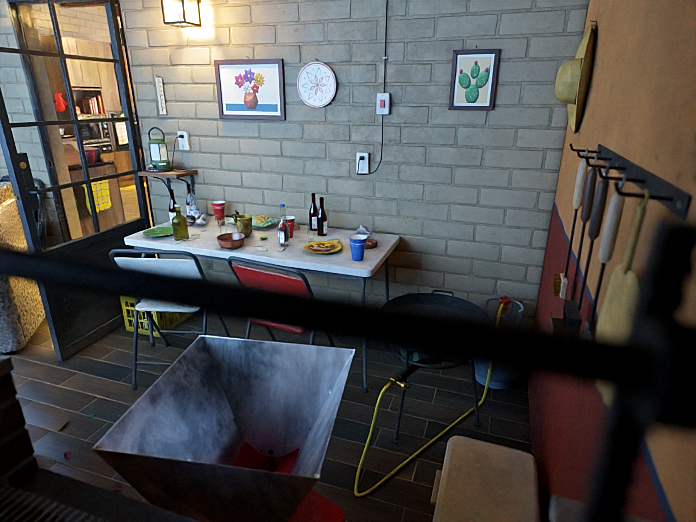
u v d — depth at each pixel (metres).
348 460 1.983
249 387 1.424
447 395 2.416
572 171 1.851
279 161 2.799
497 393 2.436
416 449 2.047
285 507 0.974
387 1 2.290
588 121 1.626
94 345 2.884
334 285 2.962
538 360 0.169
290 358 1.388
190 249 2.435
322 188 2.763
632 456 0.201
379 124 2.522
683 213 0.670
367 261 2.232
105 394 2.416
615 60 1.310
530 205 2.397
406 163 2.543
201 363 1.386
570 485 1.198
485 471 1.512
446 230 2.590
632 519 0.518
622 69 1.206
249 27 2.585
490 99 2.276
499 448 1.610
